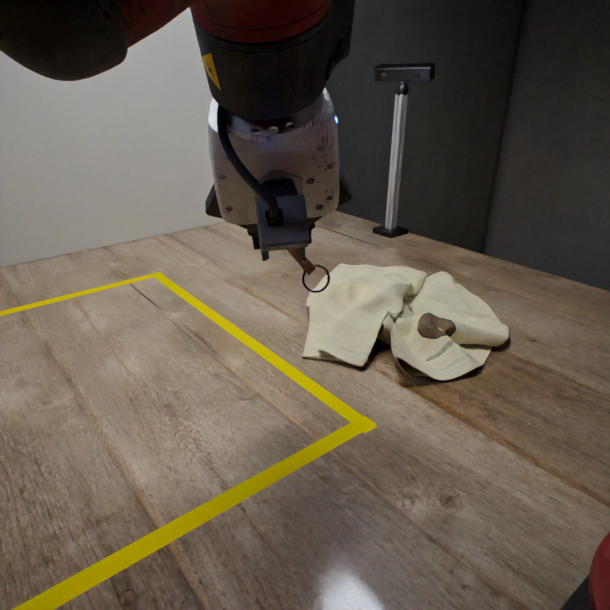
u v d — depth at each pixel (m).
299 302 0.822
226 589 0.368
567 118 1.946
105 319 0.774
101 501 0.445
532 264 2.221
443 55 1.783
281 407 0.566
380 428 0.530
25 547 0.402
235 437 0.520
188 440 0.517
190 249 1.075
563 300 0.816
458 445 0.505
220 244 1.104
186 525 0.420
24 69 0.900
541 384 0.601
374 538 0.406
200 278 0.923
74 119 0.977
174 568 0.384
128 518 0.427
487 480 0.462
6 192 0.949
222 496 0.448
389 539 0.405
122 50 0.187
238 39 0.267
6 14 0.157
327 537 0.407
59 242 1.039
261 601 0.359
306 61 0.287
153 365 0.650
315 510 0.433
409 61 1.694
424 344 0.657
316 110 0.338
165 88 1.063
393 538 0.406
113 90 1.002
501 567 0.381
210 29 0.270
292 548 0.398
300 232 0.349
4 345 0.703
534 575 0.375
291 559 0.389
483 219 2.309
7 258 0.990
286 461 0.487
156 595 0.364
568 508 0.431
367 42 1.560
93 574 0.380
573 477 0.464
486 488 0.453
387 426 0.533
